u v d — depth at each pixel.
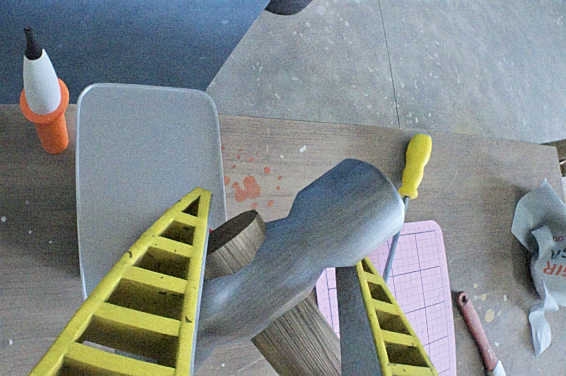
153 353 0.086
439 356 0.481
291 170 0.424
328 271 0.421
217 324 0.109
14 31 0.455
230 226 0.121
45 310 0.286
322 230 0.114
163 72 0.664
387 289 0.128
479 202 0.577
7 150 0.291
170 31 0.536
